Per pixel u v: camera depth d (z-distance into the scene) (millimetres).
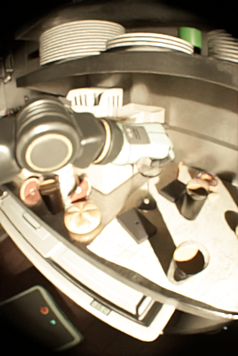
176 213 482
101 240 414
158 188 582
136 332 326
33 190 586
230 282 268
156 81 612
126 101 748
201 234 410
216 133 580
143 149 237
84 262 576
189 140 648
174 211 490
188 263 257
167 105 647
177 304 278
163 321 350
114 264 360
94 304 410
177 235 416
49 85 623
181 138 666
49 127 133
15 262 1177
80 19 400
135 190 581
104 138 182
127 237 421
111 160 214
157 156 254
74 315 861
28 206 516
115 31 355
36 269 1159
